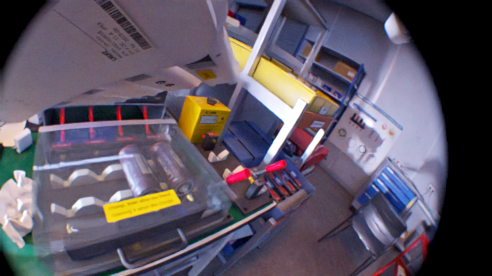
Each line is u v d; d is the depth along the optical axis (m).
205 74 0.056
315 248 1.534
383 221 1.073
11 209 0.207
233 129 1.020
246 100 1.284
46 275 0.190
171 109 0.726
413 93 1.673
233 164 0.644
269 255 1.330
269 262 1.277
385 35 1.760
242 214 0.486
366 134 2.431
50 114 0.439
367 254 1.671
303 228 1.708
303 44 3.006
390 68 1.896
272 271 1.217
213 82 0.073
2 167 0.268
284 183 0.985
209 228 0.404
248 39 0.990
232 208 0.495
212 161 0.606
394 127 2.034
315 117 0.665
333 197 2.452
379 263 1.589
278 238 1.502
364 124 2.434
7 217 0.189
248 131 1.083
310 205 2.073
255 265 1.222
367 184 2.217
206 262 0.824
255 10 3.589
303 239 1.584
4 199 0.199
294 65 1.407
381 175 1.917
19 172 0.261
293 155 1.211
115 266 0.263
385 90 2.071
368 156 2.446
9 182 0.220
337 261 1.468
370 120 2.343
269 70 0.659
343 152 2.823
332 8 2.327
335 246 1.635
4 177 0.257
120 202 0.256
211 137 0.616
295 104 0.605
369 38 2.020
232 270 1.138
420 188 1.744
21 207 0.223
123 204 0.256
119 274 0.265
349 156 2.707
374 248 1.092
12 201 0.217
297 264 1.329
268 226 0.710
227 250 0.984
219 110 0.621
